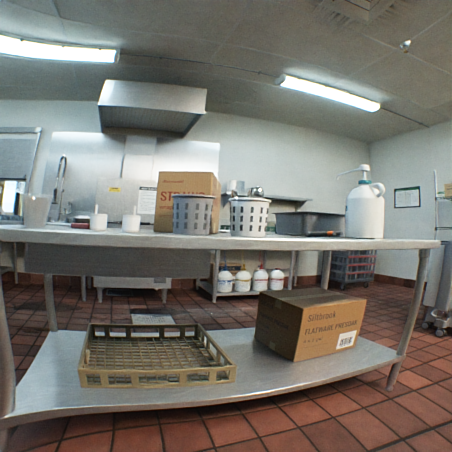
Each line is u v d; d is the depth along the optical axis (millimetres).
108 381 745
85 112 3146
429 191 3343
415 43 1660
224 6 1465
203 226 809
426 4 1377
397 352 1020
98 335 1198
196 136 3570
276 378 898
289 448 704
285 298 1229
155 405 685
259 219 843
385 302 2775
